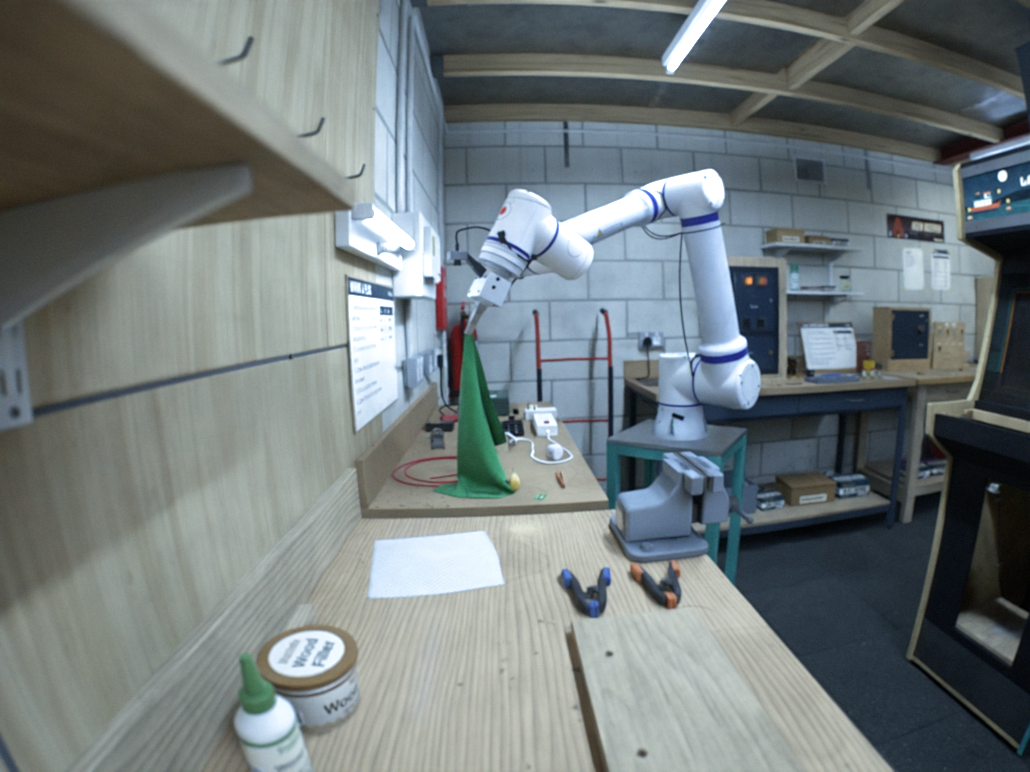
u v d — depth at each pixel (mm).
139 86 113
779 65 2053
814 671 1485
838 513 2482
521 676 470
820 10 1547
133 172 182
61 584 230
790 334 2953
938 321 3034
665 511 751
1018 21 1256
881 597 1861
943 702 1174
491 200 2747
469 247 2765
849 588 1983
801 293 2724
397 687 448
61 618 224
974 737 993
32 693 184
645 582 638
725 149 2806
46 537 225
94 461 279
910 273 2976
